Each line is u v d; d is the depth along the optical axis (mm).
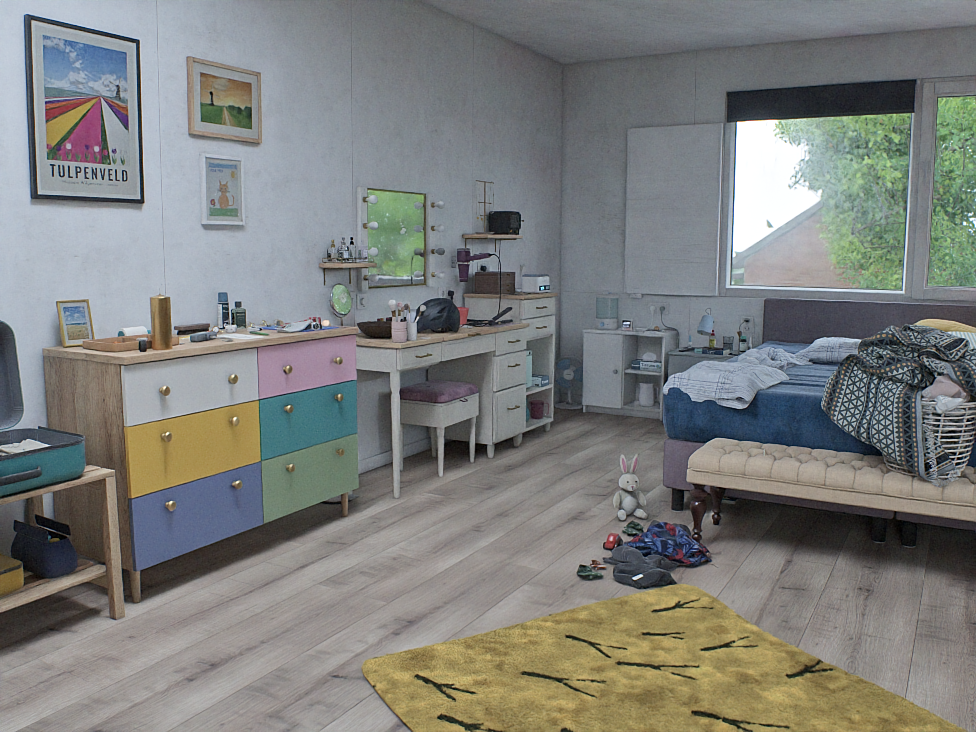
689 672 2387
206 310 3565
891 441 3002
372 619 2756
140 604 2840
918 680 2340
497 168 5615
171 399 2868
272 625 2701
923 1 4546
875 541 3480
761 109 5655
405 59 4648
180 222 3411
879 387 3077
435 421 4451
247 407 3180
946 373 2985
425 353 4165
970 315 5086
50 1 2842
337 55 4160
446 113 5040
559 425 5818
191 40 3383
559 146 6405
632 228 6206
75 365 2823
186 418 2930
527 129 5941
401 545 3453
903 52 5211
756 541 3505
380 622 2734
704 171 5894
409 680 2341
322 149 4119
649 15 4986
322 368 3537
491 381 4819
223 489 3102
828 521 3759
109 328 3159
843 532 3609
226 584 3027
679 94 5957
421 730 2093
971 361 2984
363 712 2192
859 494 3084
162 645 2546
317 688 2311
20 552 2677
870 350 3159
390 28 4510
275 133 3836
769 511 3909
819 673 2366
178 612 2784
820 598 2920
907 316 5268
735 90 5761
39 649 2496
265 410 3264
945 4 4585
